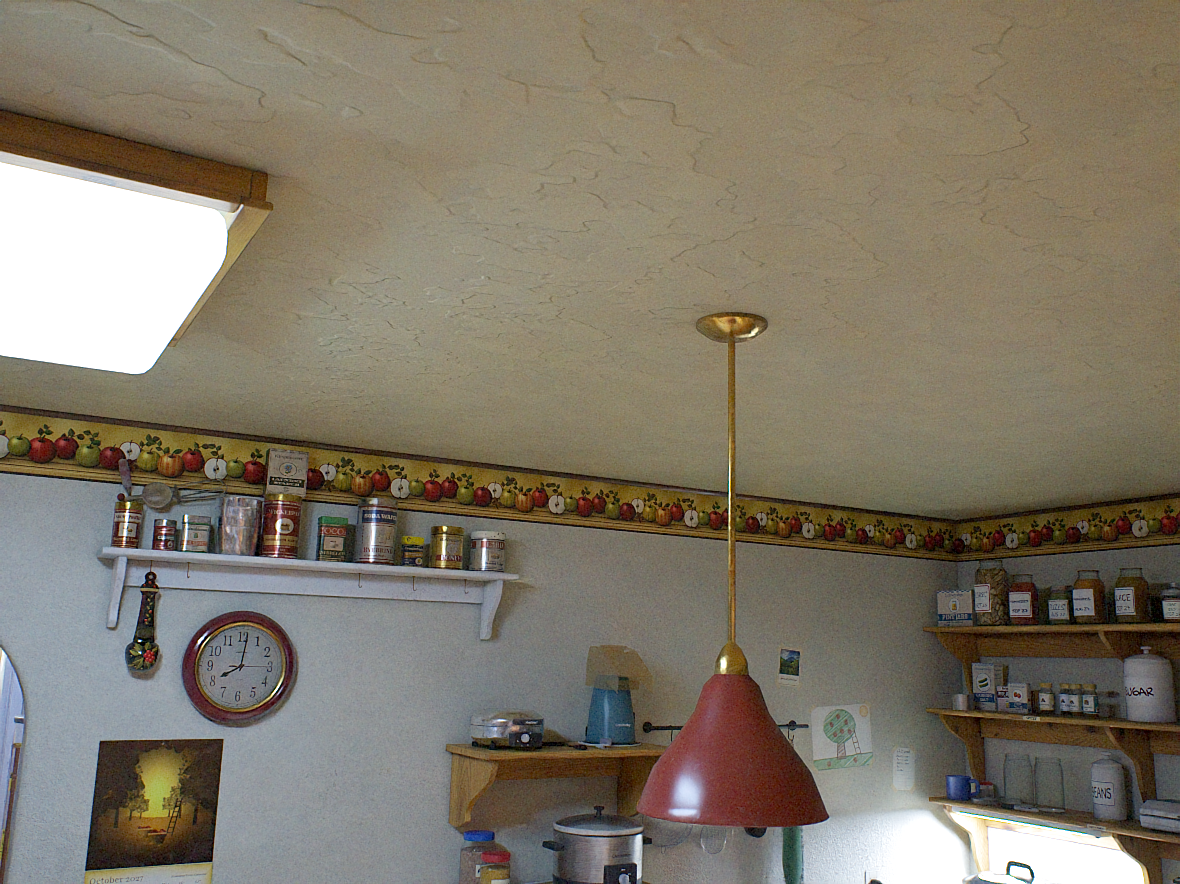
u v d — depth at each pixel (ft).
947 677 13.584
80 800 8.524
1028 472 10.512
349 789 9.600
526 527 10.908
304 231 4.912
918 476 10.889
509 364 7.074
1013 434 8.816
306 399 8.207
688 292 5.600
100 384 7.898
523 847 10.347
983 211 4.513
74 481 8.866
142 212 4.137
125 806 8.671
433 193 4.471
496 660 10.512
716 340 6.136
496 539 10.294
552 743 10.318
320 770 9.498
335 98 3.722
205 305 6.012
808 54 3.380
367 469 10.154
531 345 6.628
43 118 3.917
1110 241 4.796
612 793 10.925
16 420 8.720
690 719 5.617
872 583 13.190
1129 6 3.096
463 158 4.149
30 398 8.407
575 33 3.298
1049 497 12.016
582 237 4.901
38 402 8.539
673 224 4.728
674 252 5.054
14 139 3.853
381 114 3.825
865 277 5.318
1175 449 9.250
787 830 11.662
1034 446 9.272
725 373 7.163
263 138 4.027
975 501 12.443
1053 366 6.802
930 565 13.747
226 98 3.741
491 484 10.784
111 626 8.746
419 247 5.071
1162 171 4.112
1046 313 5.790
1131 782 11.596
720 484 11.693
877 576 13.251
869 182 4.268
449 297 5.773
